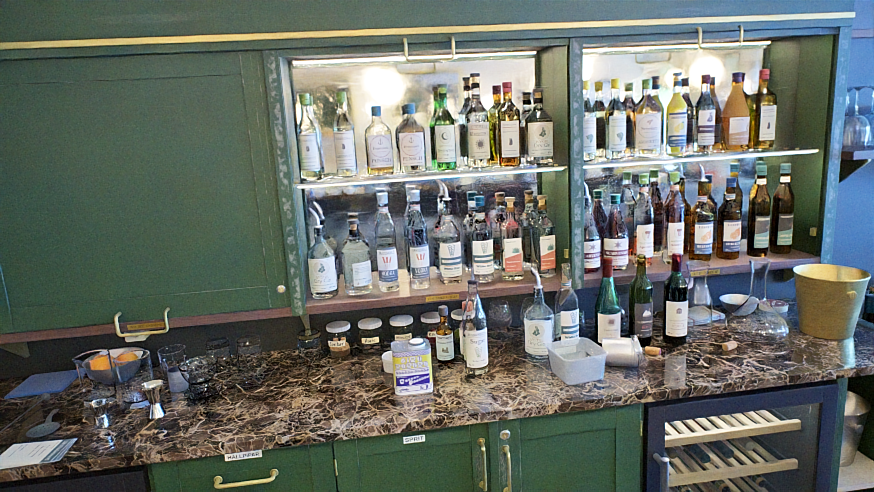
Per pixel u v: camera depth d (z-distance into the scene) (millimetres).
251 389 1721
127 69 1610
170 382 1724
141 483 1443
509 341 1979
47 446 1454
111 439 1478
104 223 1686
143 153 1663
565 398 1556
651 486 1656
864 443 1938
